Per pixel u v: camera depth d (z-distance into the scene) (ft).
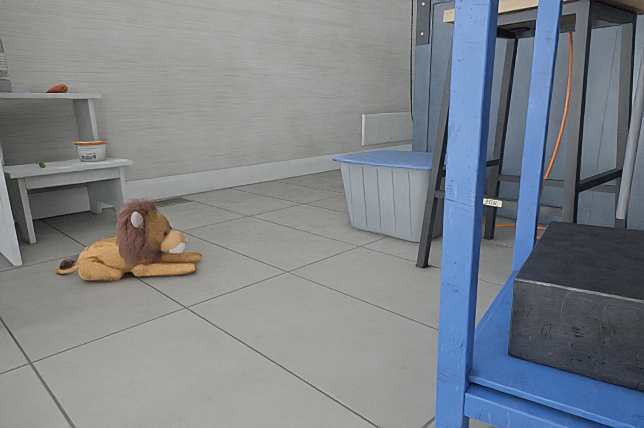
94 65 6.484
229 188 8.229
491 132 5.691
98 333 3.073
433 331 2.985
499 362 1.759
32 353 2.854
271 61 8.565
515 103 5.418
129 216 3.925
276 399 2.340
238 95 8.186
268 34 8.422
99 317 3.304
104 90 6.625
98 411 2.295
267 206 6.709
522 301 1.720
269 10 8.353
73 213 6.538
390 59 10.973
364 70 10.397
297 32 8.881
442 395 1.703
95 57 6.477
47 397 2.422
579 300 1.611
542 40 2.467
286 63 8.818
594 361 1.631
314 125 9.598
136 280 3.980
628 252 1.968
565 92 5.021
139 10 6.785
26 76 5.961
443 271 1.588
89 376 2.591
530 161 2.629
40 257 4.661
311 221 5.803
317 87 9.480
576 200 3.131
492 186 4.691
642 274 1.728
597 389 1.595
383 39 10.674
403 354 2.723
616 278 1.695
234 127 8.237
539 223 5.469
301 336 2.957
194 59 7.497
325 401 2.315
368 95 10.635
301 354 2.747
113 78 6.683
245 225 5.686
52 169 5.095
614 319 1.566
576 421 1.512
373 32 10.395
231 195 7.579
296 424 2.158
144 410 2.289
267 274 4.040
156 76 7.110
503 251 4.507
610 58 4.678
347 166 5.184
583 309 1.611
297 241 4.979
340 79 9.909
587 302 1.599
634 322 1.536
